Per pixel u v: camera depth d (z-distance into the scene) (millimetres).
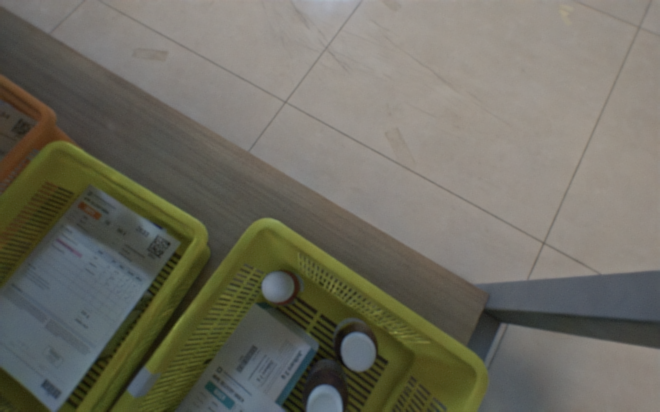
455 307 395
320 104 685
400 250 416
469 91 687
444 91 688
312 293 399
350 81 699
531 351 542
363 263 412
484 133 658
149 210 412
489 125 663
